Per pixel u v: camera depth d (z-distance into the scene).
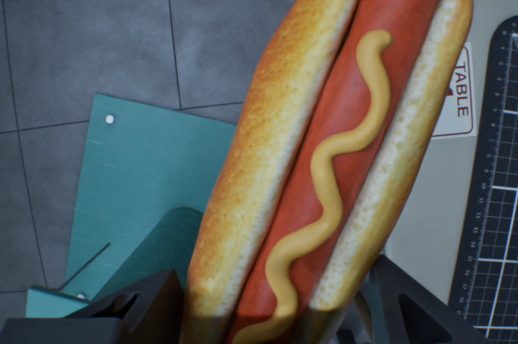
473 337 0.112
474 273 0.291
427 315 0.121
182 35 0.977
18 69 0.978
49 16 0.962
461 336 0.113
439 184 0.284
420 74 0.113
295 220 0.123
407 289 0.128
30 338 0.096
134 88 0.992
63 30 0.968
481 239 0.287
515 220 0.286
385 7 0.105
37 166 1.013
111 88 0.991
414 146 0.119
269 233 0.130
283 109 0.117
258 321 0.127
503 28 0.267
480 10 0.268
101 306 0.119
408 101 0.116
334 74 0.115
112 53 0.979
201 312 0.134
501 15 0.268
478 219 0.285
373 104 0.108
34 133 1.002
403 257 0.291
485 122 0.276
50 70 0.981
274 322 0.123
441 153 0.281
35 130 1.001
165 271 0.142
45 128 1.001
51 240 1.041
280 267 0.121
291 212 0.124
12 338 0.096
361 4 0.111
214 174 1.013
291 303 0.123
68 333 0.096
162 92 0.995
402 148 0.117
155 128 0.995
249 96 0.130
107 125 0.991
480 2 0.267
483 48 0.271
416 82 0.114
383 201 0.122
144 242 0.765
